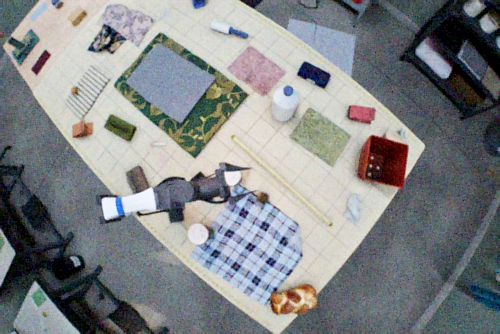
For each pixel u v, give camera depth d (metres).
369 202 1.080
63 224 1.950
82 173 1.993
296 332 1.850
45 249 1.610
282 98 0.900
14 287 1.429
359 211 1.075
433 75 1.896
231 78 1.139
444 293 1.787
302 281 1.050
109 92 1.143
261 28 1.165
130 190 1.095
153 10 1.187
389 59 2.067
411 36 2.094
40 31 1.222
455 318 1.498
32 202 1.845
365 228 1.069
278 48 1.153
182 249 1.068
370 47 2.079
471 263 1.738
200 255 1.064
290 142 1.108
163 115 1.109
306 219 1.076
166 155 1.108
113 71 1.154
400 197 1.948
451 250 1.893
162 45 1.131
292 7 2.124
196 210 1.084
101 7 1.223
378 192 1.083
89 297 1.884
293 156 1.102
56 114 1.138
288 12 2.118
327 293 1.881
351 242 1.064
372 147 1.050
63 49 1.200
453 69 1.904
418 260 1.892
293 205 1.082
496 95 1.512
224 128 1.117
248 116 1.121
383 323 1.842
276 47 1.153
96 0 1.231
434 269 1.880
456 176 1.957
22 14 1.943
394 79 2.047
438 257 1.890
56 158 2.010
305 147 1.101
